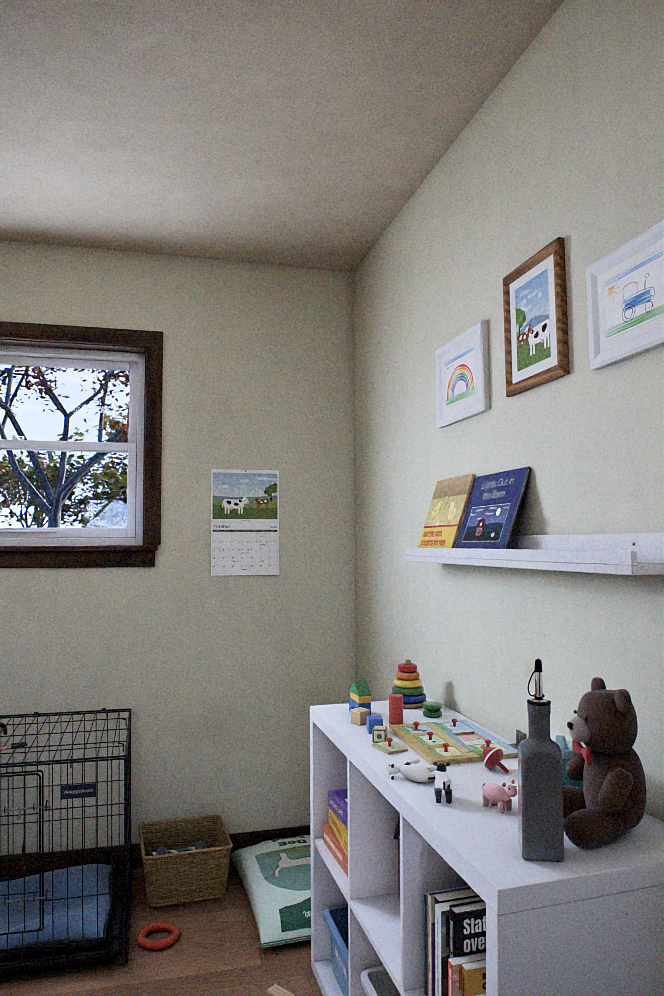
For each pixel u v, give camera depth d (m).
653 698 1.177
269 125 1.901
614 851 1.034
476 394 1.815
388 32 1.543
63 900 2.215
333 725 1.791
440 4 1.457
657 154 1.175
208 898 2.348
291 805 2.762
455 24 1.517
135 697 2.631
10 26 1.501
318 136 1.956
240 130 1.923
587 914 0.959
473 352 1.833
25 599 2.549
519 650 1.612
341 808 1.797
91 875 2.303
